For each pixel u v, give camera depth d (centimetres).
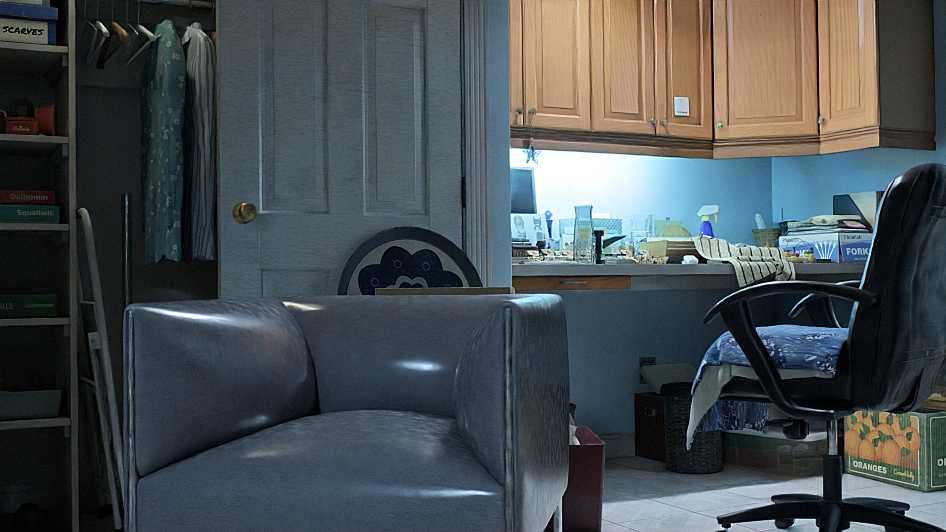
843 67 417.8
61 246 336.4
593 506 310.7
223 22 300.2
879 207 267.5
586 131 413.3
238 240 301.3
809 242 437.3
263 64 306.6
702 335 478.8
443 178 331.4
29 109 321.9
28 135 313.6
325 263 313.2
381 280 318.6
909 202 260.4
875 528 320.6
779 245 470.6
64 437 332.3
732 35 440.2
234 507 178.9
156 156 341.2
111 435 318.2
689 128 435.9
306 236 310.6
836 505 291.0
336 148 315.3
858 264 427.5
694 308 477.0
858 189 453.3
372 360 227.1
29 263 349.9
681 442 416.0
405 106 326.1
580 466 310.0
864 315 266.7
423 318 231.2
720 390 289.9
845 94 417.0
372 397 226.2
